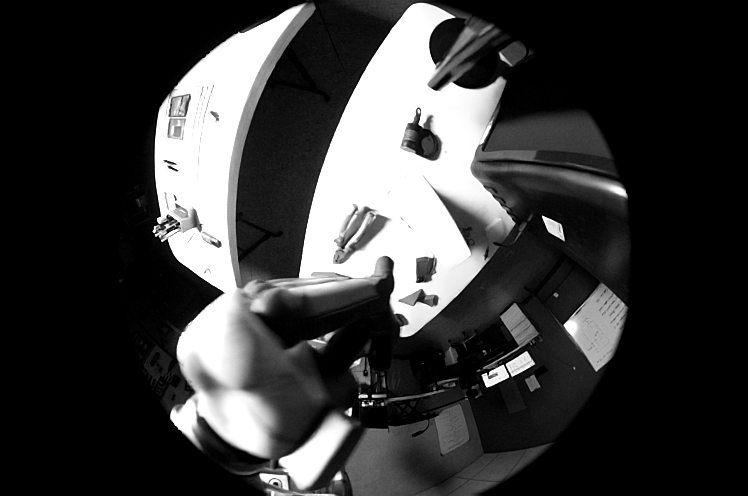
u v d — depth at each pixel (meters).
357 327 0.110
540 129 0.072
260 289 0.057
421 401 1.817
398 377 2.176
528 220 0.213
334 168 0.266
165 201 0.185
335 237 0.359
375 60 0.128
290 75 0.367
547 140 0.068
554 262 1.358
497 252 1.163
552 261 1.336
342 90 0.483
